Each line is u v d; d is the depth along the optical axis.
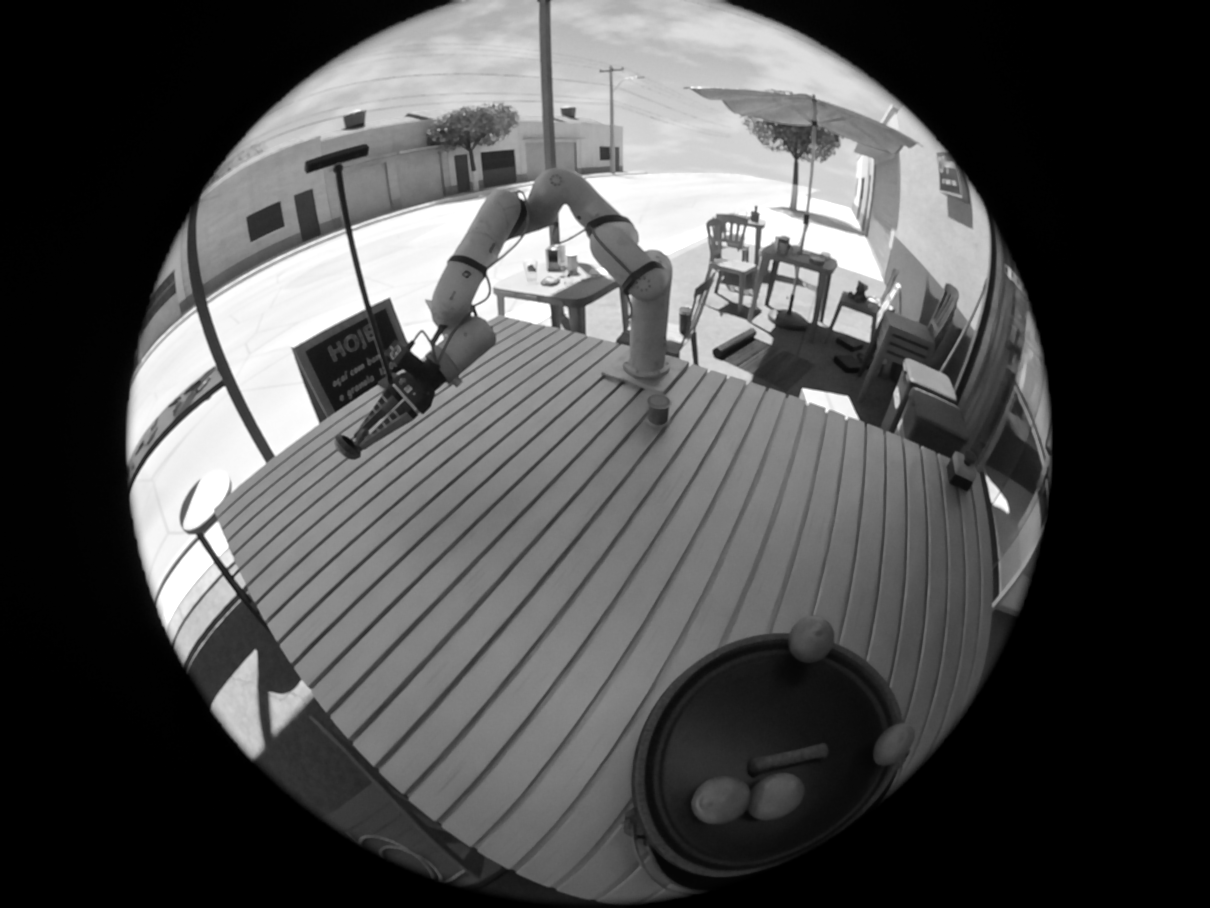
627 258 0.770
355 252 0.805
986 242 1.199
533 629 0.532
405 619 0.536
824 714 0.299
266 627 1.188
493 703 0.448
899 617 0.496
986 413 1.741
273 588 0.559
